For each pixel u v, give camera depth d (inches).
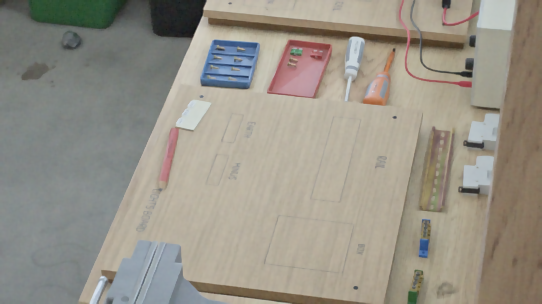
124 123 149.56
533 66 30.11
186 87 97.24
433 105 97.96
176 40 161.23
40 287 130.82
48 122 149.75
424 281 84.72
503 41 94.40
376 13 104.09
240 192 88.79
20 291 130.44
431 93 99.02
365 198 88.29
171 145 91.95
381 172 90.21
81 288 130.70
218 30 105.09
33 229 136.91
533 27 31.23
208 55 101.66
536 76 29.84
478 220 88.86
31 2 162.89
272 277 82.95
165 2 159.01
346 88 98.97
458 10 104.34
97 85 154.73
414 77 98.42
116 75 156.13
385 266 83.61
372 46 103.42
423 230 86.63
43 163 144.56
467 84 97.51
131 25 163.60
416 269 84.13
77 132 148.43
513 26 31.30
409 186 91.40
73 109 151.46
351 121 94.26
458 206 89.88
